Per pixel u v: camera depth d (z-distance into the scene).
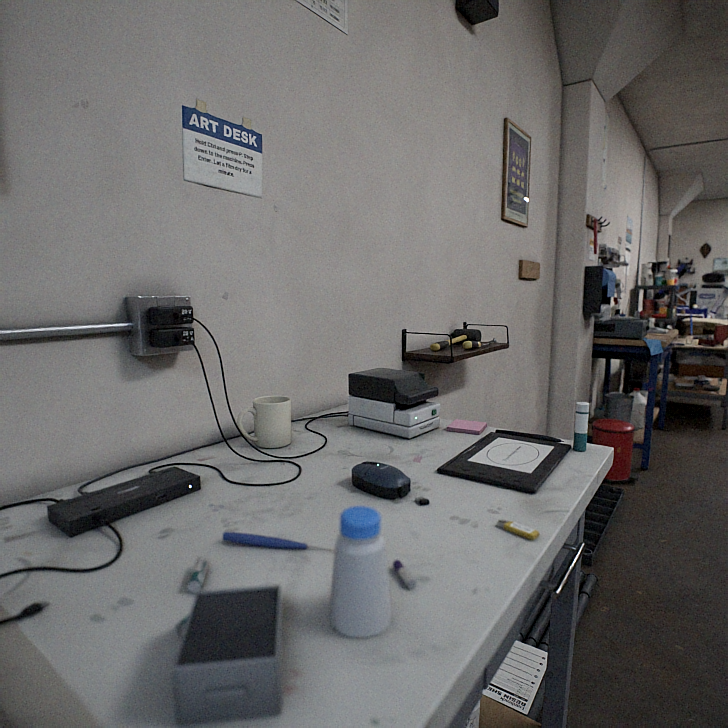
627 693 1.411
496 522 0.651
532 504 0.706
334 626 0.442
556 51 2.666
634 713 1.340
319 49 1.164
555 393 3.062
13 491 0.720
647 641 1.628
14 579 0.517
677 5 2.770
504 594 0.493
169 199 0.886
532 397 2.808
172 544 0.596
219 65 0.944
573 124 2.801
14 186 0.687
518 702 1.345
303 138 1.148
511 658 1.515
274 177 1.087
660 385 4.615
